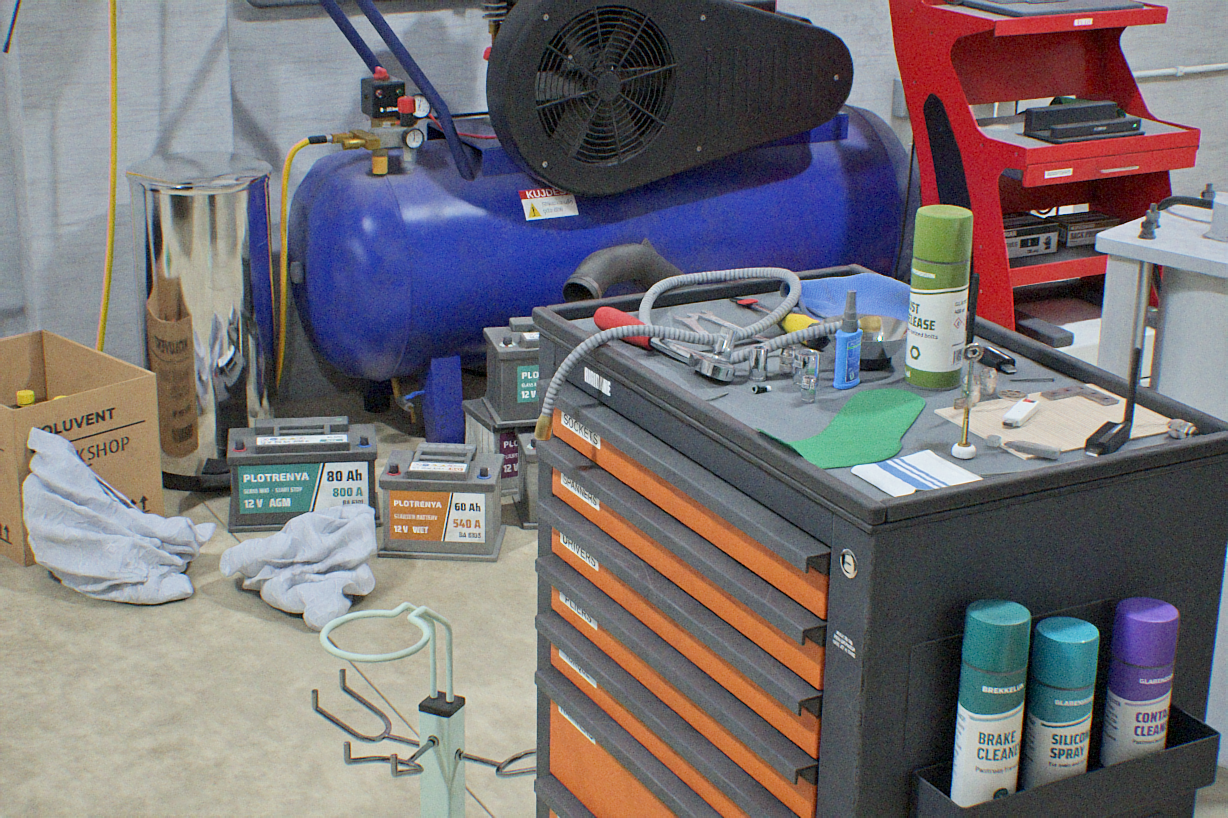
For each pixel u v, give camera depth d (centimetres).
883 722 203.6
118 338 468.3
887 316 243.1
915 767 207.6
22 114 442.9
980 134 457.5
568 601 256.8
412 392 464.1
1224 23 616.6
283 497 428.5
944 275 226.8
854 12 552.0
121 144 455.1
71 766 336.5
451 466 414.3
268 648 378.4
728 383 232.6
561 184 451.1
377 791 330.8
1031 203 493.1
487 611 395.1
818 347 243.6
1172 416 223.4
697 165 466.7
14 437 401.1
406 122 446.6
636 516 232.2
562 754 265.1
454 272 448.8
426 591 403.2
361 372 459.7
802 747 212.0
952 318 228.7
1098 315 488.2
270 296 448.4
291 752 342.2
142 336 445.1
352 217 444.3
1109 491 209.0
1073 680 204.2
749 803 218.8
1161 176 480.0
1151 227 333.3
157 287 436.8
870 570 196.9
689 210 475.4
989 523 202.3
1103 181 497.7
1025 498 202.8
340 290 447.5
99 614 390.6
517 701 360.7
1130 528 212.1
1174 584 217.6
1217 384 332.5
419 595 401.4
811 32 470.1
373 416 497.4
